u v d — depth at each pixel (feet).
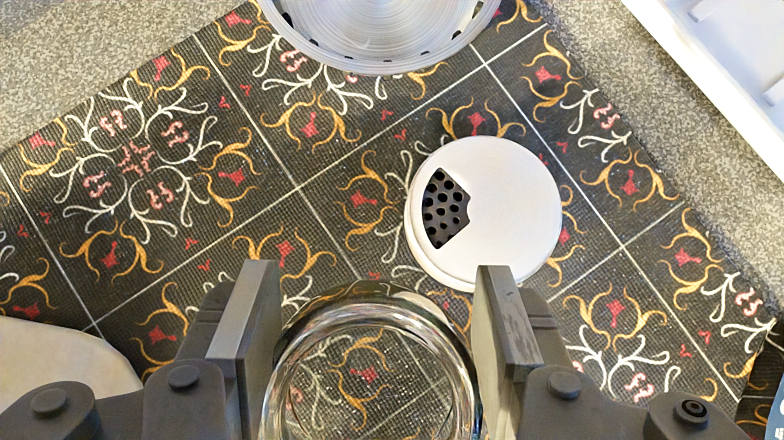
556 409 0.314
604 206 0.706
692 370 0.677
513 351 0.361
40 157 0.698
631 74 0.742
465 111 0.721
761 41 0.726
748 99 0.671
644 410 0.339
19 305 0.669
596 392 0.327
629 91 0.738
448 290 0.685
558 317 0.683
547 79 0.731
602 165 0.715
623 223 0.704
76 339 0.626
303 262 0.686
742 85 0.715
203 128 0.709
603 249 0.698
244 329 0.372
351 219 0.696
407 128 0.716
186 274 0.680
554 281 0.690
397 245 0.692
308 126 0.713
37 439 0.284
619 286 0.691
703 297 0.692
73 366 0.622
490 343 0.401
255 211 0.694
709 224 0.713
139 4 0.739
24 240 0.681
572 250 0.697
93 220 0.687
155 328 0.669
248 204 0.695
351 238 0.692
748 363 0.680
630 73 0.742
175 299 0.675
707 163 0.725
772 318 0.690
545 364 0.372
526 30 0.741
